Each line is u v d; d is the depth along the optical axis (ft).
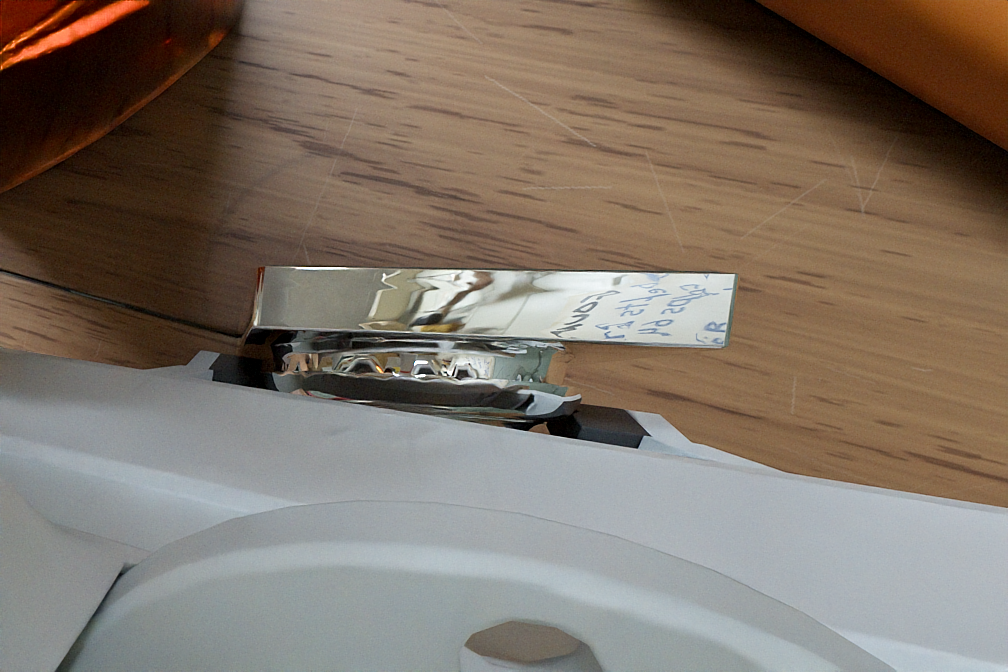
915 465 0.415
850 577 0.173
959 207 0.390
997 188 0.384
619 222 0.443
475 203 0.467
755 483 0.221
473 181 0.465
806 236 0.414
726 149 0.419
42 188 0.565
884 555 0.182
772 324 0.426
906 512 0.203
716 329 0.274
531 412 0.321
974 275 0.393
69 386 0.314
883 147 0.396
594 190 0.444
